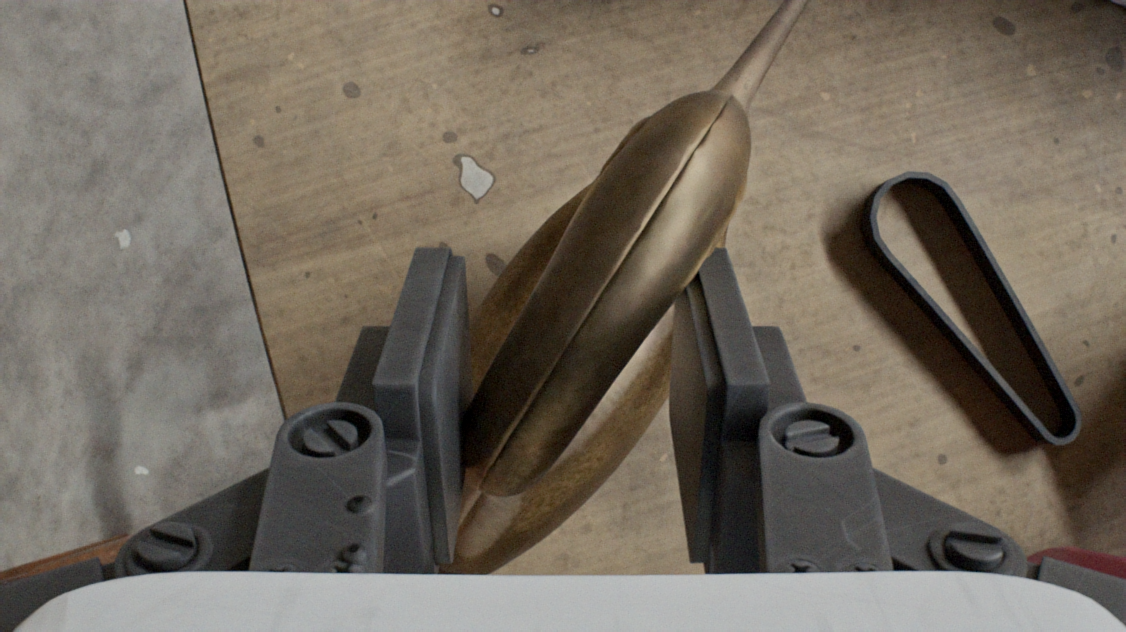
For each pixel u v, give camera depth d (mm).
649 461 327
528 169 334
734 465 112
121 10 1109
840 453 108
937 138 339
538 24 338
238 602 75
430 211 332
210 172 1095
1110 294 336
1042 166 339
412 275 136
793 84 339
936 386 332
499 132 335
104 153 1094
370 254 330
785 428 112
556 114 336
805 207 335
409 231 331
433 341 123
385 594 77
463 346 145
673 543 325
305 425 111
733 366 116
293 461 103
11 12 1106
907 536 101
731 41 340
